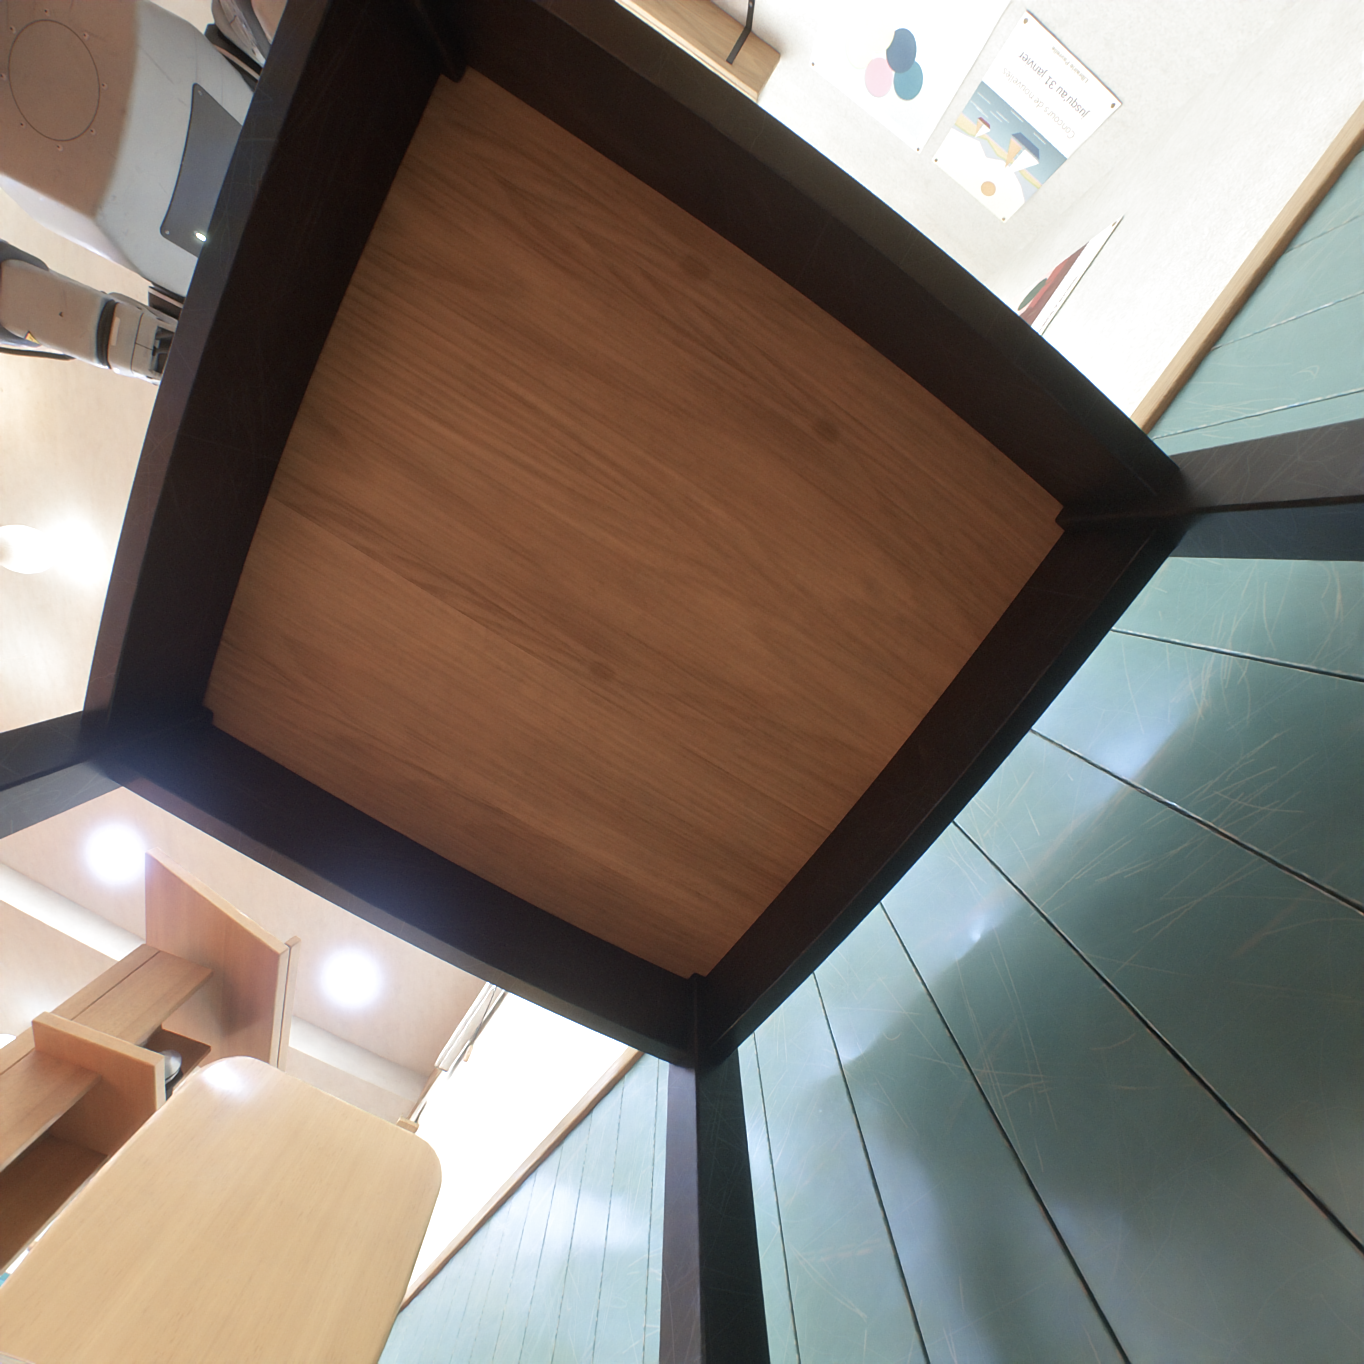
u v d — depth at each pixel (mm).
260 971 794
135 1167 467
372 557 326
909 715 359
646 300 281
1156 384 498
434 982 3202
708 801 379
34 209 473
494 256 273
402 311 281
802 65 1218
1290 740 255
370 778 375
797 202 212
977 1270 248
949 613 337
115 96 415
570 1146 789
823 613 337
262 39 366
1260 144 568
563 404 299
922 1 939
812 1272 326
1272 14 682
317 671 350
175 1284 415
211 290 215
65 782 262
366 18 197
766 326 285
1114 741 357
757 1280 238
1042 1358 206
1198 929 250
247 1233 478
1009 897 369
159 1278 412
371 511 317
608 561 327
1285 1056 196
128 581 257
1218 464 217
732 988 381
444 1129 1886
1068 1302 210
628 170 257
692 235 270
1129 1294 195
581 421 302
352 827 364
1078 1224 224
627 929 416
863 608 336
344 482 311
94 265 1966
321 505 315
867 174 1426
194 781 313
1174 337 541
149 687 301
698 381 295
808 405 299
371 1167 607
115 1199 438
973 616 337
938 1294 256
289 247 230
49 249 1941
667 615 338
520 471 310
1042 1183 247
